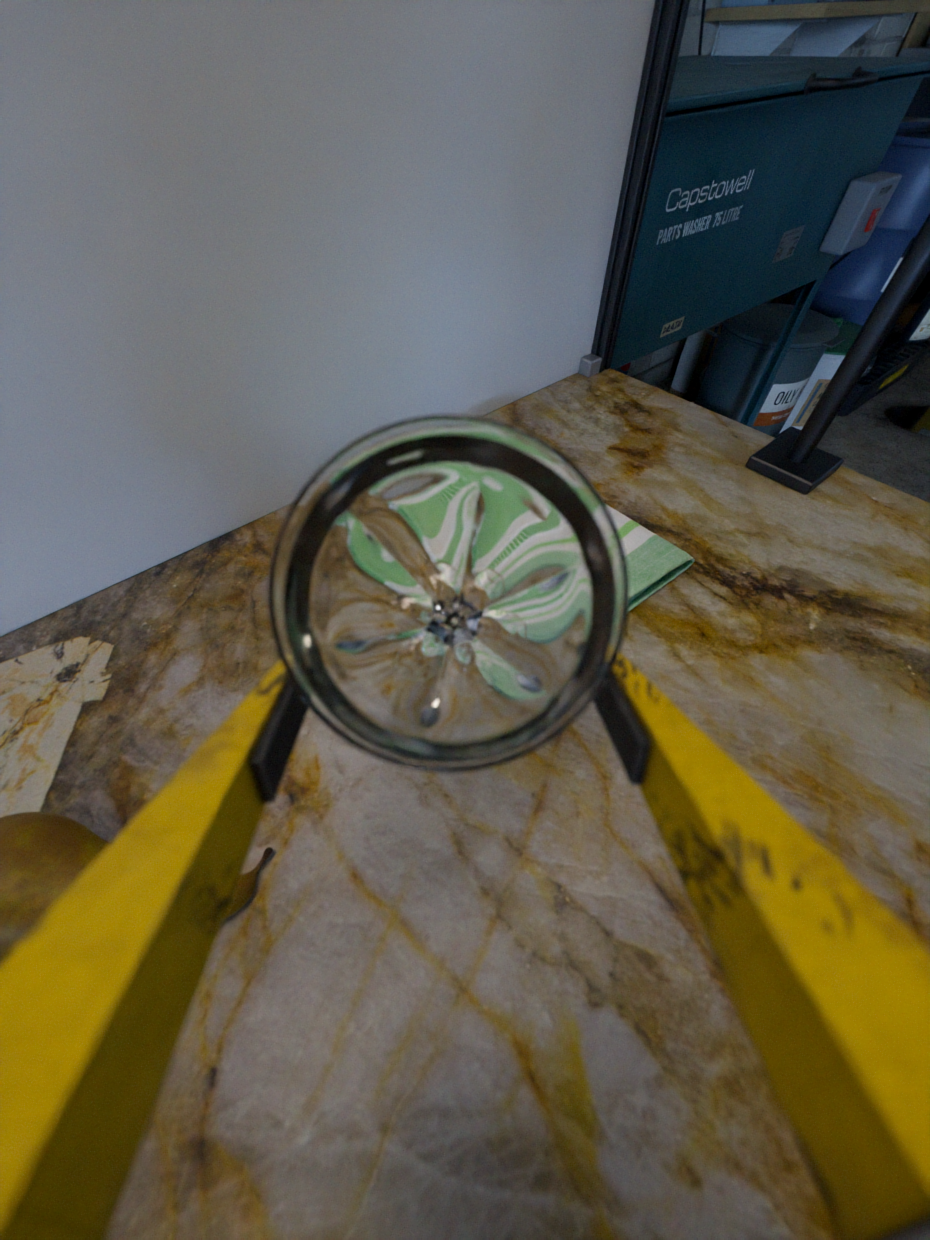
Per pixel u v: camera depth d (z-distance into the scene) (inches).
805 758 10.56
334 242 12.66
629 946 8.52
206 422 13.36
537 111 13.94
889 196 35.78
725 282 33.01
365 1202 6.74
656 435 18.85
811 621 12.92
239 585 14.35
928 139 54.35
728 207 28.46
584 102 14.67
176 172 10.00
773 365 48.26
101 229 9.81
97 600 14.12
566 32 13.14
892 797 9.99
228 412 13.57
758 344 51.64
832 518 15.50
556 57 13.37
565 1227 6.55
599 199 17.21
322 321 13.69
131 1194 6.85
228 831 2.68
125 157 9.42
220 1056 7.75
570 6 12.81
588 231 17.77
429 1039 7.81
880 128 32.91
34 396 10.72
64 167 9.02
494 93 12.92
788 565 14.25
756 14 42.58
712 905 2.40
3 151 8.47
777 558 14.44
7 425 10.73
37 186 8.95
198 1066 7.68
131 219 10.00
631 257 18.96
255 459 14.93
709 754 2.88
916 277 12.25
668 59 14.75
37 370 10.49
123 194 9.71
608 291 19.98
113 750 11.13
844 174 33.70
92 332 10.69
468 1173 6.89
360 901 9.07
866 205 34.59
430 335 16.20
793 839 2.34
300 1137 7.16
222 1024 8.00
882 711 11.22
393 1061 7.65
